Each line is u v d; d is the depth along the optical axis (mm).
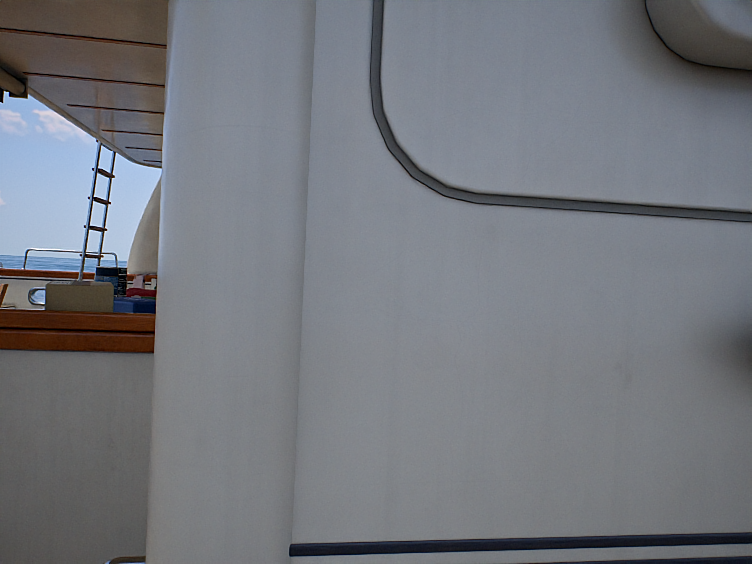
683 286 397
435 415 372
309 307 358
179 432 336
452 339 372
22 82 3292
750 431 407
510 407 380
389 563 370
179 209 337
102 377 1041
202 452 332
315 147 356
